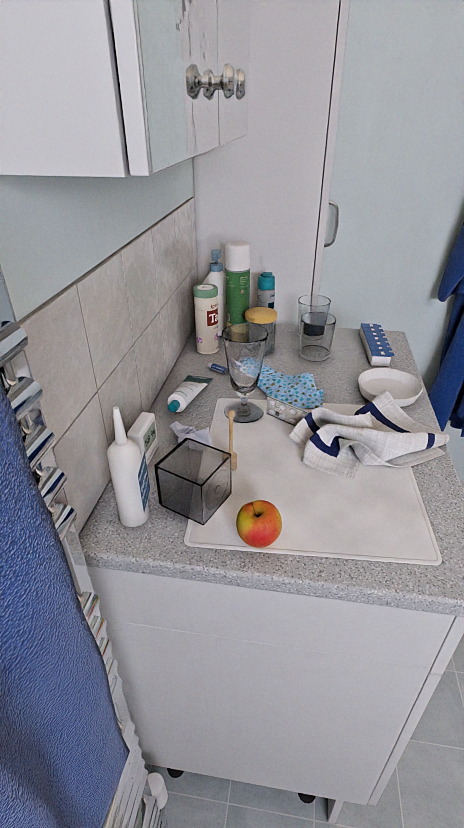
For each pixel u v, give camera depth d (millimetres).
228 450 779
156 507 671
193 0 429
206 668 732
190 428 812
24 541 294
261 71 947
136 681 795
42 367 499
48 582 329
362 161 1316
